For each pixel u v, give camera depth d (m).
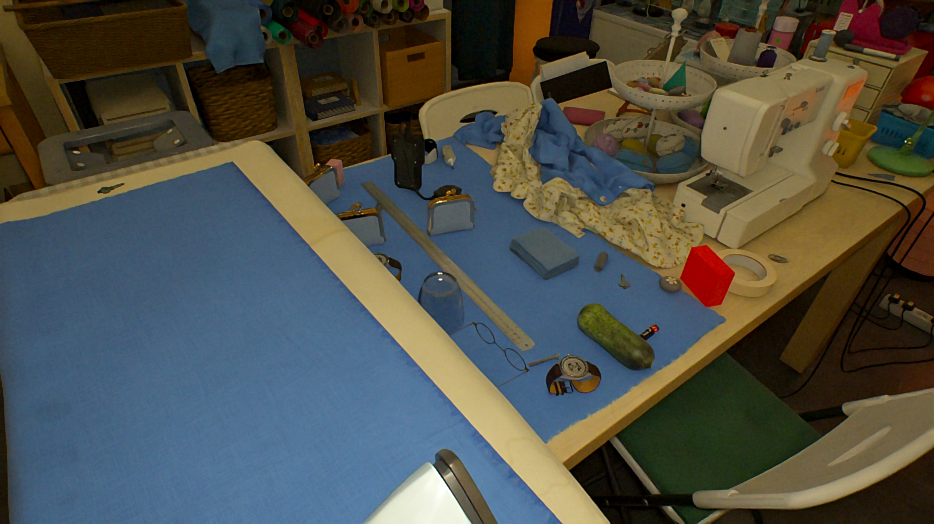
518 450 0.553
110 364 0.627
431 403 0.597
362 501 0.508
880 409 0.909
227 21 1.791
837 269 1.568
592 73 1.804
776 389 1.736
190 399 0.592
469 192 1.245
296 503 0.505
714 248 1.102
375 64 2.301
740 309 0.961
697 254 0.962
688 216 1.149
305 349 0.653
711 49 1.528
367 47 2.306
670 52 1.229
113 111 1.820
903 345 1.905
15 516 0.494
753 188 1.145
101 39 1.629
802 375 1.785
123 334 0.664
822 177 1.197
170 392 0.599
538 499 0.514
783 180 1.176
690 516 0.923
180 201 0.900
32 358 0.622
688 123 1.524
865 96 1.512
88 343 0.651
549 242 1.050
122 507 0.497
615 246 1.098
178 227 0.842
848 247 1.118
